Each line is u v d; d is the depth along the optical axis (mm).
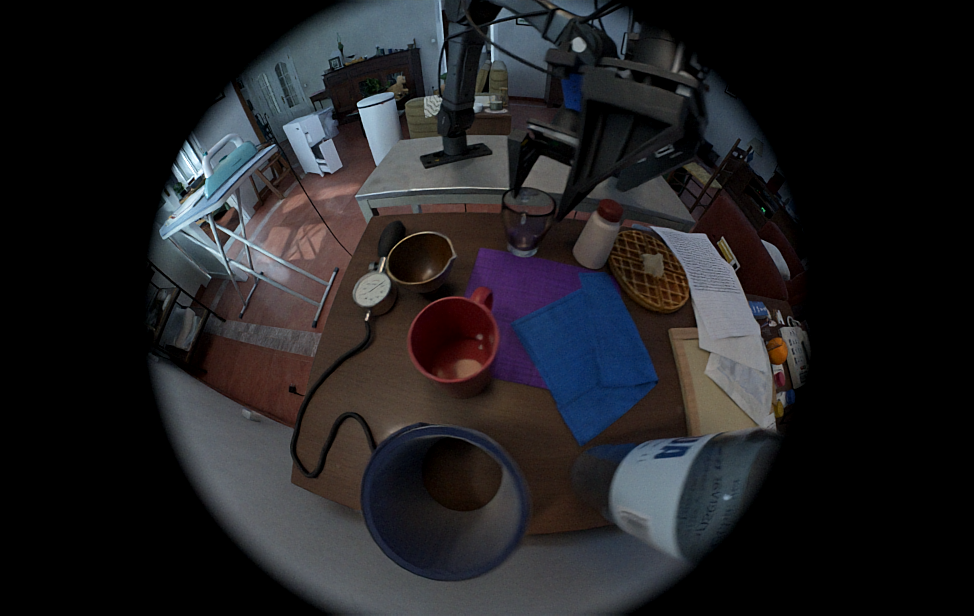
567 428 245
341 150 2415
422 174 508
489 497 211
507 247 382
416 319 211
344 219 1578
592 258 339
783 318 387
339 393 271
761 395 209
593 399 256
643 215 461
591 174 148
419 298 338
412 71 2533
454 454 237
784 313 396
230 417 468
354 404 264
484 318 228
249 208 1801
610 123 116
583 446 233
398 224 368
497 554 93
